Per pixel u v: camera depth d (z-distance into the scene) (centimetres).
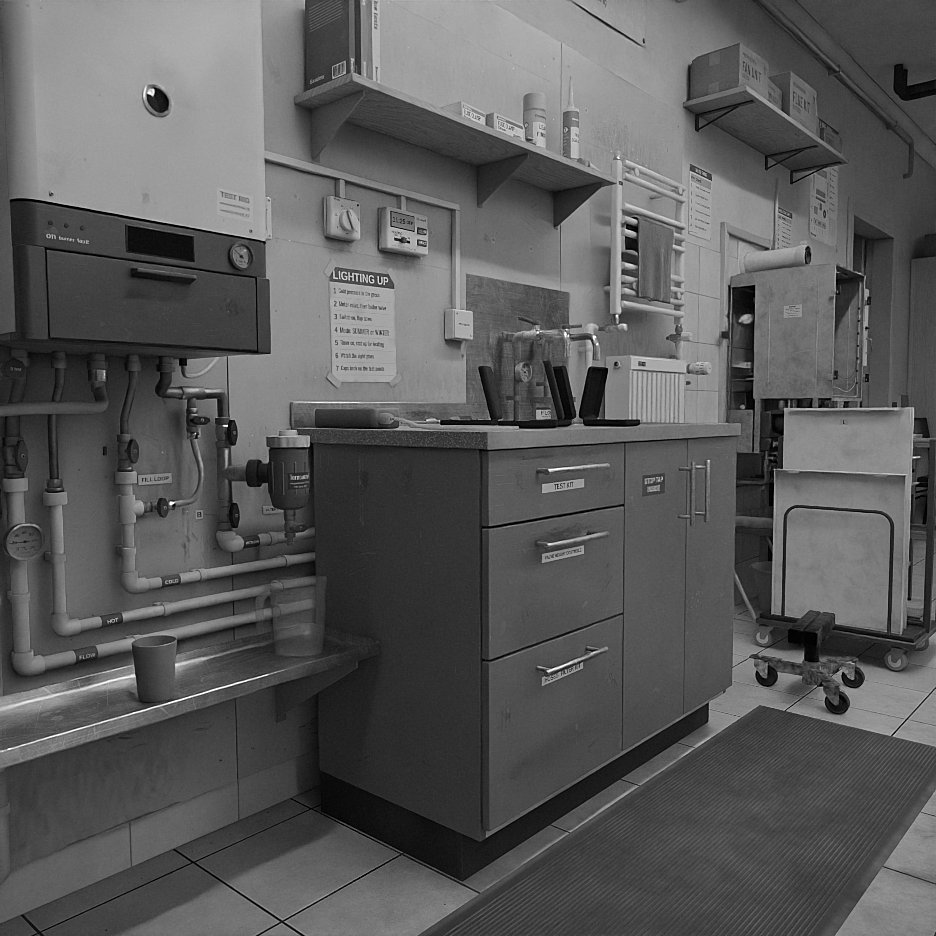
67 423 150.1
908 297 596.2
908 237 589.0
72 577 152.0
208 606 173.5
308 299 189.5
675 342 316.6
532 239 252.0
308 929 146.3
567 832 179.7
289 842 175.9
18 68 113.5
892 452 290.6
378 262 205.2
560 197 257.4
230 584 177.3
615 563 185.5
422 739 165.4
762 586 371.7
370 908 152.5
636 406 278.7
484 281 235.6
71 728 130.0
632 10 295.4
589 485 176.0
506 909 151.4
